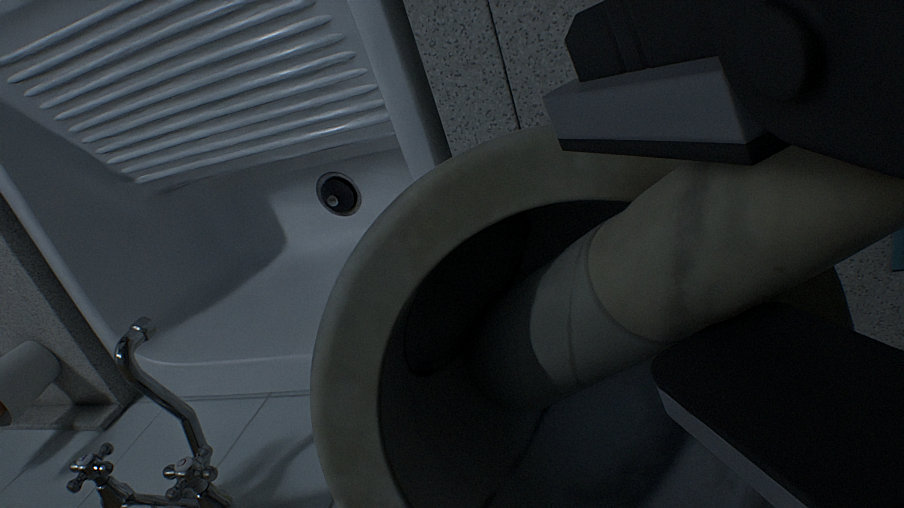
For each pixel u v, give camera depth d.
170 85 0.700
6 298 0.867
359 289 0.099
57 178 0.812
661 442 0.138
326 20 0.595
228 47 0.642
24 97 0.731
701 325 0.081
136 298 0.914
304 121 0.725
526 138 0.094
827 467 0.054
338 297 0.099
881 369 0.061
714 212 0.064
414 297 0.113
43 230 0.791
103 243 0.872
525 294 0.113
